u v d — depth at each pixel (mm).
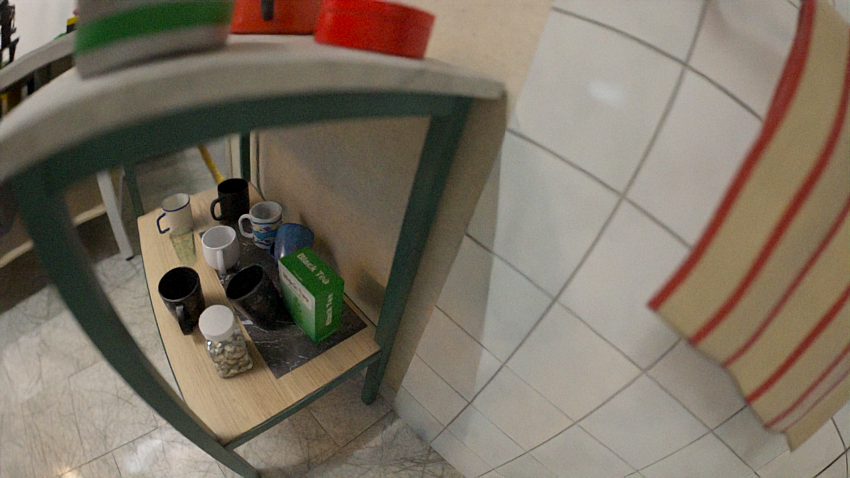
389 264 570
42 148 50
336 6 199
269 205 696
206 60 109
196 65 101
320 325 521
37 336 405
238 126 158
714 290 158
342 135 539
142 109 91
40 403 284
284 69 139
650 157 229
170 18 93
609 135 250
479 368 486
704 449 238
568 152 286
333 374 514
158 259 562
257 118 165
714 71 152
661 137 215
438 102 281
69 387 402
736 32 115
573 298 336
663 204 235
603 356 328
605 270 299
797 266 101
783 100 78
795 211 93
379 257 585
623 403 322
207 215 725
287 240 623
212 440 312
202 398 392
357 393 791
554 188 310
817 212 77
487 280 416
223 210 706
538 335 387
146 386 187
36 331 412
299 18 310
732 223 137
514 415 468
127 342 159
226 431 369
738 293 140
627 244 273
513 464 516
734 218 135
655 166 229
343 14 202
